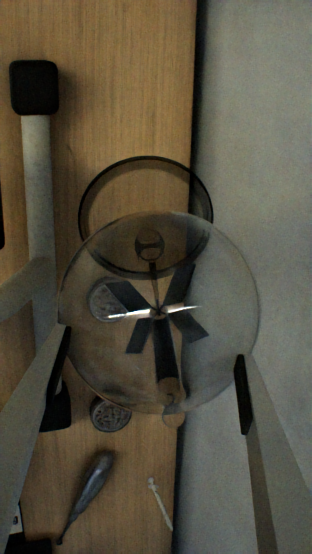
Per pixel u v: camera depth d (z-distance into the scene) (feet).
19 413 0.496
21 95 1.681
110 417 2.315
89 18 1.786
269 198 1.633
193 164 2.188
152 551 2.789
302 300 1.509
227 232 1.941
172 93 1.962
